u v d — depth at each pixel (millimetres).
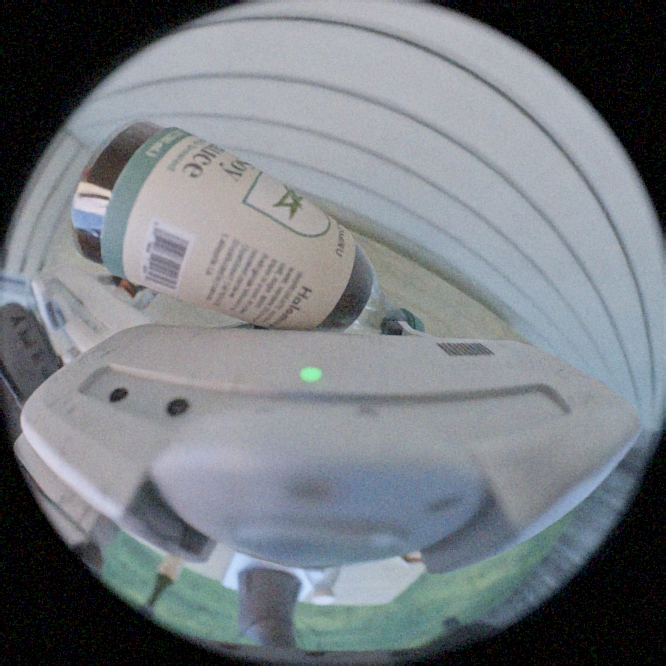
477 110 152
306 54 142
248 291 67
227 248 55
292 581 375
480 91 123
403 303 466
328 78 180
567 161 128
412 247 604
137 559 991
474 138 195
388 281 463
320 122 279
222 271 58
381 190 417
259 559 394
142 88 162
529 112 105
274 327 88
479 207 323
